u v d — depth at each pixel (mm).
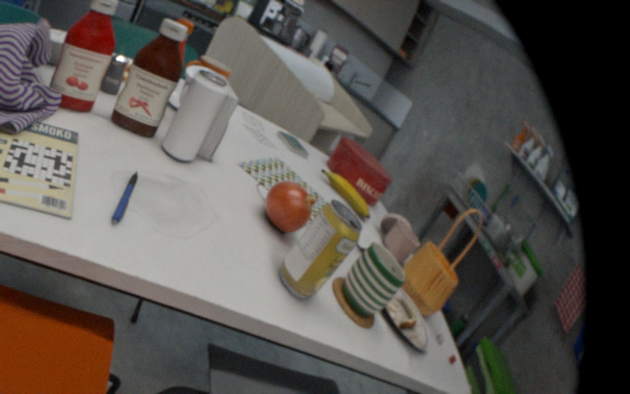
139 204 534
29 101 587
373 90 2851
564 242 773
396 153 2570
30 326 734
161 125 743
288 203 569
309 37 2617
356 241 437
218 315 465
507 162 1290
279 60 1338
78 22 565
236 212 609
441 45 1811
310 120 1335
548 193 826
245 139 867
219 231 555
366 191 922
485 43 1225
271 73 1390
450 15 1534
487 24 992
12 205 457
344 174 947
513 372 1147
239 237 563
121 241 472
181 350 1415
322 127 1358
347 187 864
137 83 615
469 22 1282
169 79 597
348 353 481
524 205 1154
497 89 1250
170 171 624
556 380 751
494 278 1438
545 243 965
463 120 1715
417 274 632
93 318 782
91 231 468
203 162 690
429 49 1989
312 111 1314
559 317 778
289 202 569
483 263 1552
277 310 483
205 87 559
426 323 647
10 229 431
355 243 438
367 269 503
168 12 2358
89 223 476
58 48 757
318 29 2630
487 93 1379
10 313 738
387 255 526
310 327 485
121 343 1358
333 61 2479
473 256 1653
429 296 611
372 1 1989
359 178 914
